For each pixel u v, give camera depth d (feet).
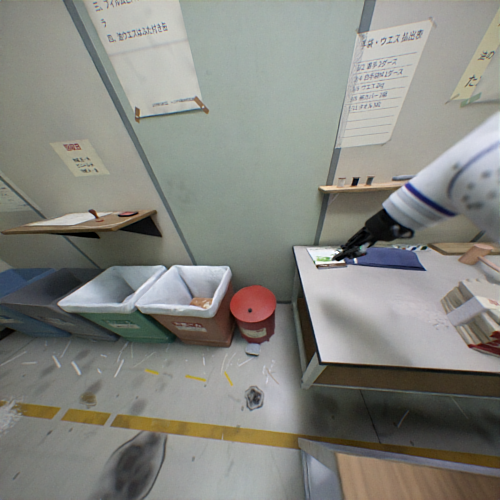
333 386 2.610
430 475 0.807
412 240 2.858
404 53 1.491
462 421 2.410
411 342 1.407
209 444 2.378
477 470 1.818
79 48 1.622
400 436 2.323
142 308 2.511
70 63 1.697
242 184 2.416
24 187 2.720
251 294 3.328
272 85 1.696
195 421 2.603
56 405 2.906
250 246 3.236
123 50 1.603
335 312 1.729
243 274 3.852
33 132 2.156
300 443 2.100
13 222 3.273
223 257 3.508
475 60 1.487
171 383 3.085
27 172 2.538
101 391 3.047
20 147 2.296
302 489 2.004
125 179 2.497
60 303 2.676
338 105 1.762
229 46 1.542
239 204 2.638
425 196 0.761
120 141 2.152
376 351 1.362
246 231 2.994
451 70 1.541
